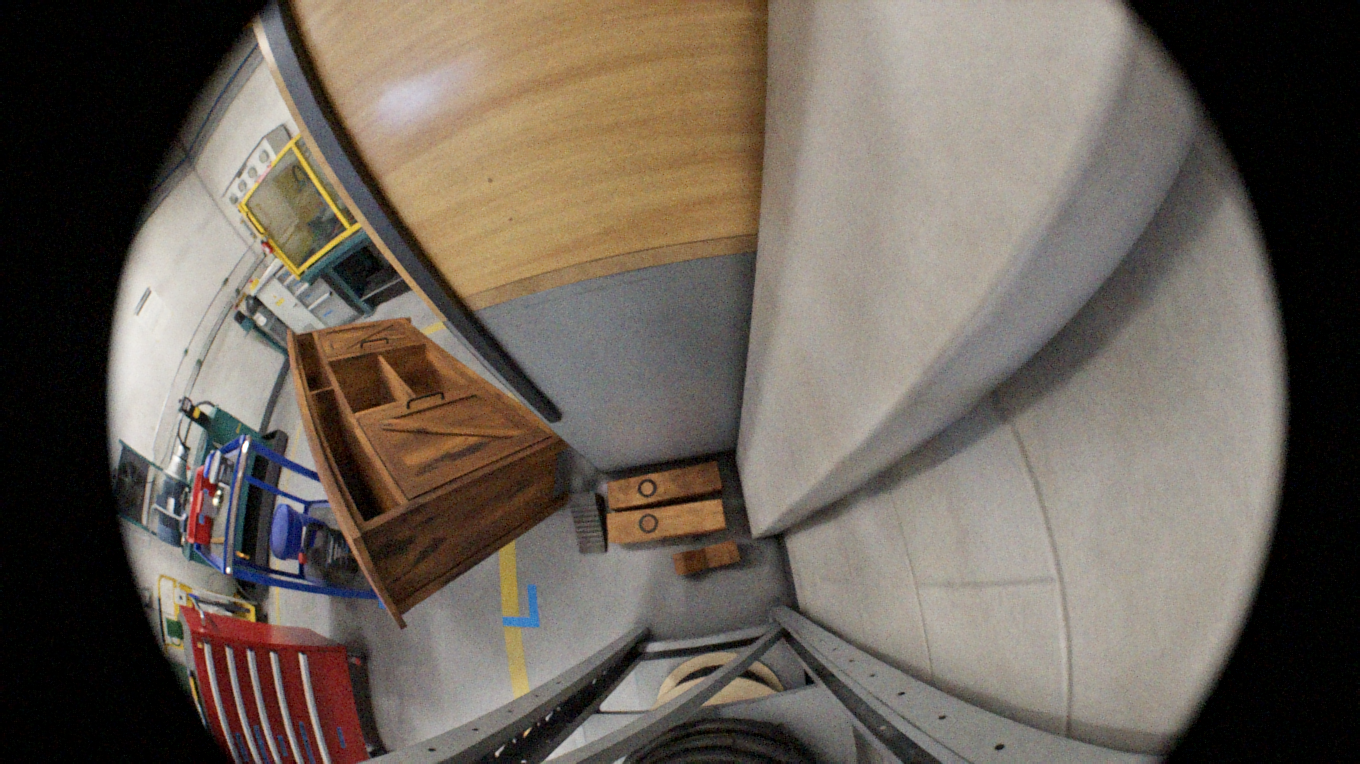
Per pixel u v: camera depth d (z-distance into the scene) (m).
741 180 0.339
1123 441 0.080
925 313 0.136
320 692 0.445
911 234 0.129
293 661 0.405
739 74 0.226
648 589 1.009
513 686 0.835
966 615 0.204
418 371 1.229
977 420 0.199
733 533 1.081
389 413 0.741
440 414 0.853
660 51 0.198
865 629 0.421
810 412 0.332
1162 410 0.055
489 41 0.146
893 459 0.300
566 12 0.145
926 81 0.077
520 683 0.843
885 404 0.189
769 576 1.005
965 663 0.192
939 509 0.253
